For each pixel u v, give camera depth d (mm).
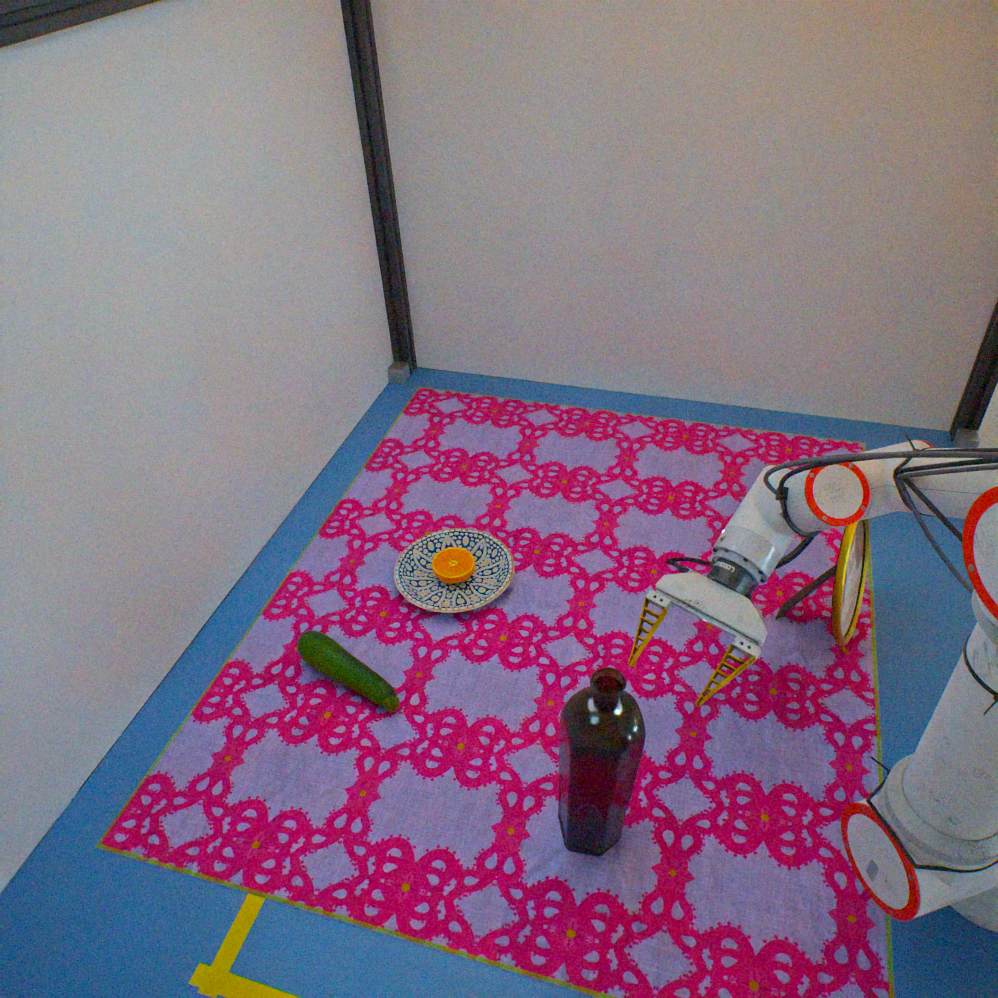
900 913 828
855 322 1587
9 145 866
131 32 1002
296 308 1464
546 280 1715
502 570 1386
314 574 1421
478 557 1430
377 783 1107
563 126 1511
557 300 1736
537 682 1226
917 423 1683
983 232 1425
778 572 1383
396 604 1359
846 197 1452
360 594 1380
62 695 1062
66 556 1031
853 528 1131
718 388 1760
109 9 914
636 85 1433
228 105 1198
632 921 957
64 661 1056
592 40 1408
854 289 1548
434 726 1174
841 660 1236
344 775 1119
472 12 1433
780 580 1368
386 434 1738
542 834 1043
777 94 1381
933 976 902
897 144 1378
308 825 1065
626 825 1048
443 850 1032
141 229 1069
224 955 946
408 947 946
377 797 1091
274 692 1230
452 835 1047
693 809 1061
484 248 1708
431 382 1895
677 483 1575
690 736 1145
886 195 1431
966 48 1270
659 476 1594
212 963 940
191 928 971
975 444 1590
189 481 1246
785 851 1014
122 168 1021
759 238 1538
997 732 672
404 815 1070
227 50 1177
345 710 1201
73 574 1047
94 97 963
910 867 794
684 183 1514
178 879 1017
